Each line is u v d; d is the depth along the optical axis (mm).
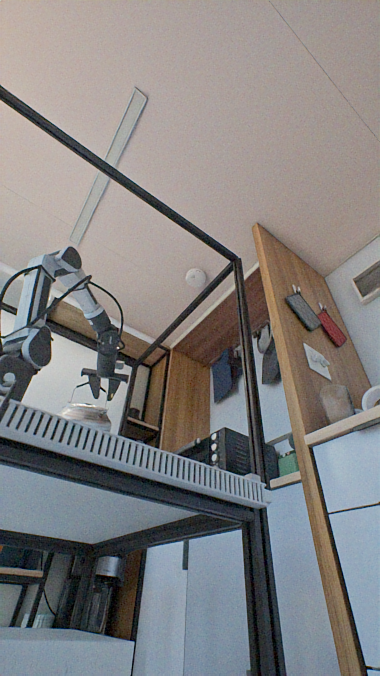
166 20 1082
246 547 612
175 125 1307
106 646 532
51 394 1534
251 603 553
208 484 557
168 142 1356
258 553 586
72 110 1289
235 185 1475
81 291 804
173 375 2211
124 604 1447
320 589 770
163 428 1905
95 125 1324
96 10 1074
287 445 1525
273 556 913
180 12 1066
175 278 1907
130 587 1465
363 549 569
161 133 1332
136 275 1906
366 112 1240
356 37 1087
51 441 436
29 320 587
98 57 1163
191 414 2109
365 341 1408
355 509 622
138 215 1616
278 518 954
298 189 1472
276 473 1450
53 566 1472
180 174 1452
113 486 502
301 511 901
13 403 434
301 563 836
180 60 1155
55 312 2145
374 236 1622
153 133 1333
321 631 731
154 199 1149
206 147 1362
